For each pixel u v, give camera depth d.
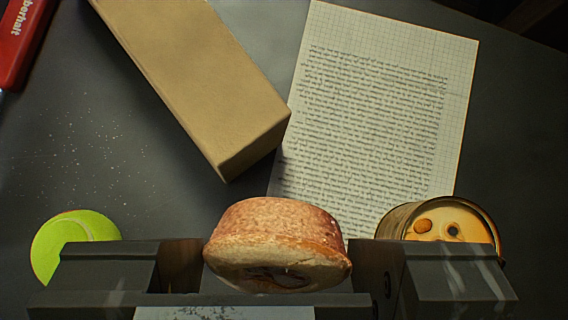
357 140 0.449
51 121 0.429
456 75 0.465
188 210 0.429
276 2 0.461
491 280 0.124
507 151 0.460
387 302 0.148
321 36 0.459
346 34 0.462
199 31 0.332
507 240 0.448
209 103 0.326
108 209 0.423
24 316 0.406
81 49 0.440
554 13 0.725
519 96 0.469
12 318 0.405
